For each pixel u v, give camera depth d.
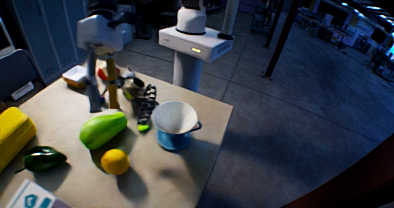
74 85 0.541
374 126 1.856
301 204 0.431
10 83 0.555
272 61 2.186
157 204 0.307
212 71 2.262
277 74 2.541
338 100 2.271
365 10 12.361
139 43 2.774
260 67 2.629
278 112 1.766
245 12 8.302
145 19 3.751
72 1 1.521
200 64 0.890
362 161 0.262
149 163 0.380
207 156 0.417
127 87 0.473
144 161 0.382
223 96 1.855
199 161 0.403
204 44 0.651
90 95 0.269
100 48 0.286
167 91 0.602
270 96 1.994
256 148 1.347
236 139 1.402
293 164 1.242
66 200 0.267
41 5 1.187
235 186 1.069
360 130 1.721
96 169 0.340
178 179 0.359
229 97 1.853
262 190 1.053
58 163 0.305
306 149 1.383
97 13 0.268
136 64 2.174
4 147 0.262
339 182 0.311
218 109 0.562
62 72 1.840
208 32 0.797
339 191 0.297
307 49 4.578
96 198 0.289
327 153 1.359
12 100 1.324
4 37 1.038
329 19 10.553
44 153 0.288
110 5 0.279
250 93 1.976
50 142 0.362
